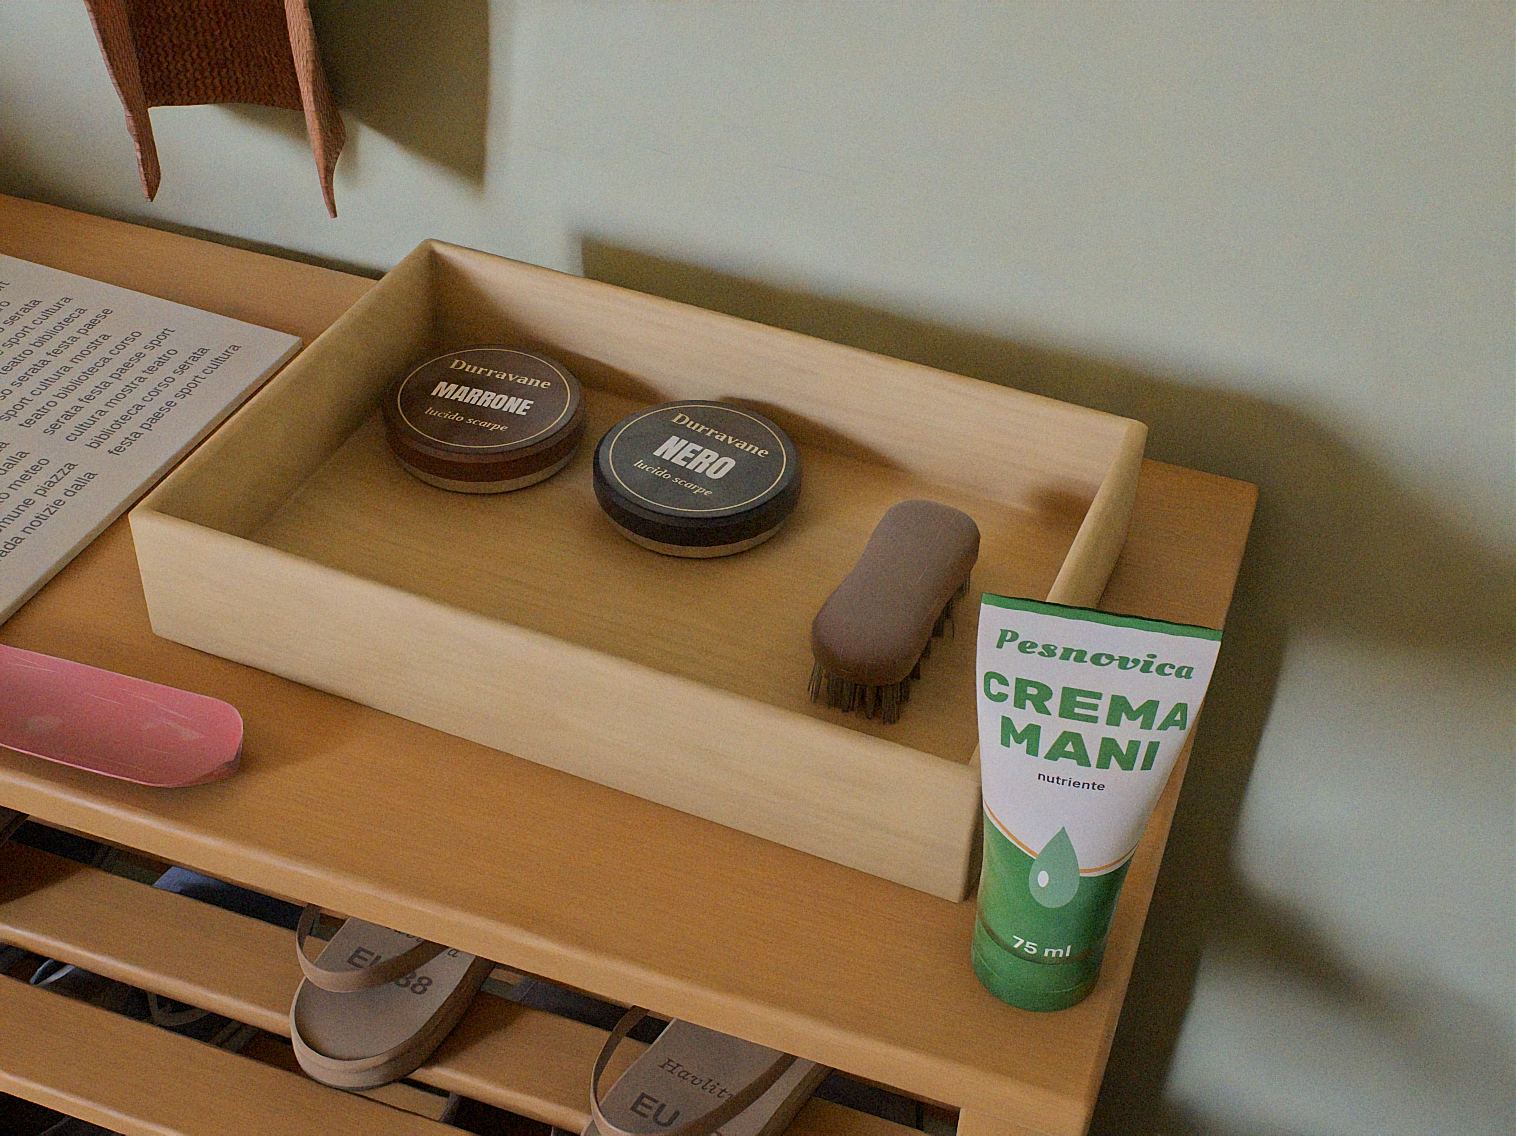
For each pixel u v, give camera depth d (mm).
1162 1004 1028
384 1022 804
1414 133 710
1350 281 753
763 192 816
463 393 780
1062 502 762
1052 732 542
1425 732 867
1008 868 565
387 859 632
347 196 890
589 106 819
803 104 786
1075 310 800
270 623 676
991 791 559
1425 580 821
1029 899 566
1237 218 753
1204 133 737
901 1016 593
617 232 853
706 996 598
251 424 718
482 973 837
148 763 653
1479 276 734
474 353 801
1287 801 917
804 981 601
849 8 755
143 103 802
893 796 608
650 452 755
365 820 644
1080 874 558
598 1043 824
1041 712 540
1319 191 735
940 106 766
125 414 798
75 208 950
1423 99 702
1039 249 789
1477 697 847
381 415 802
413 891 622
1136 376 809
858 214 807
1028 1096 575
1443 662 842
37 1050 811
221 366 825
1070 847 554
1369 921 945
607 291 789
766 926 617
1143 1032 1046
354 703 685
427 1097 1025
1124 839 555
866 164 792
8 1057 808
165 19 844
